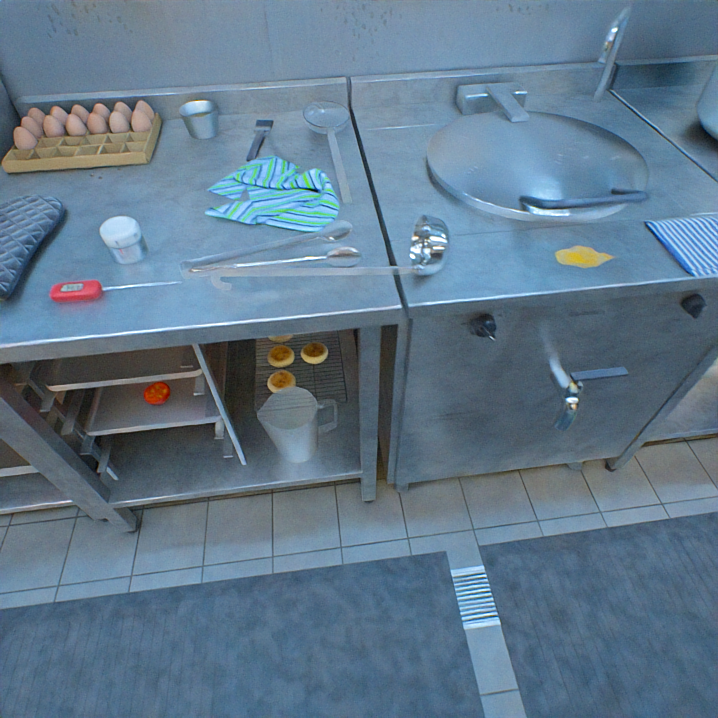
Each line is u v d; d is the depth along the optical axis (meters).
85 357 1.062
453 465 1.275
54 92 1.157
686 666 1.181
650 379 1.075
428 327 0.846
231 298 0.759
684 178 0.983
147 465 1.324
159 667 1.192
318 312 0.736
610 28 0.994
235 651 1.212
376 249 0.838
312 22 1.117
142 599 1.298
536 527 1.421
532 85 1.246
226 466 1.319
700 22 1.225
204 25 1.094
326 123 1.157
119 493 1.271
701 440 1.607
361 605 1.278
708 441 1.605
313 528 1.426
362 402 1.048
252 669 1.187
